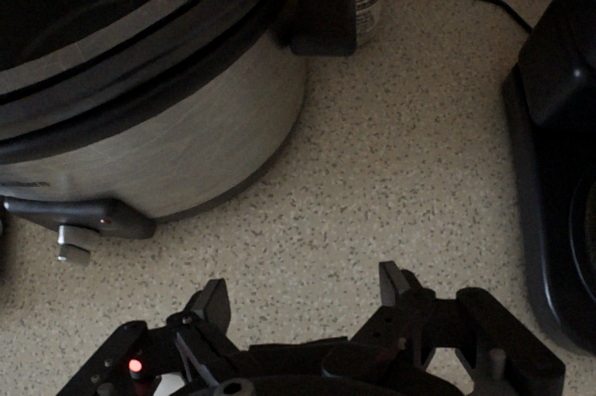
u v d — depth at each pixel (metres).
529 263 0.267
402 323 0.111
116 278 0.298
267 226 0.305
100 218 0.224
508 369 0.094
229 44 0.160
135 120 0.160
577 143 0.271
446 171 0.311
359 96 0.335
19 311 0.293
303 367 0.106
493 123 0.322
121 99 0.154
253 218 0.307
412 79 0.338
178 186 0.233
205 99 0.178
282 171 0.318
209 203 0.277
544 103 0.249
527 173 0.276
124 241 0.307
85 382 0.102
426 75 0.339
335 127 0.327
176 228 0.308
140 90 0.154
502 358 0.094
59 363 0.278
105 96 0.144
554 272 0.244
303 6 0.206
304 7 0.205
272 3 0.167
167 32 0.141
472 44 0.348
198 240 0.304
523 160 0.283
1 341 0.285
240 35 0.161
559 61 0.224
